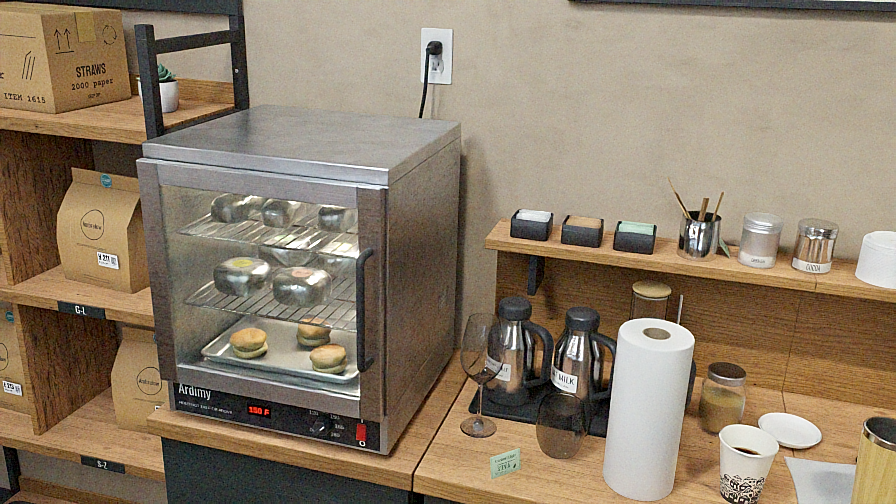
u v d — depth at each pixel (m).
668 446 1.285
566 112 1.636
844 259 1.563
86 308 1.734
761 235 1.481
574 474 1.378
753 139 1.547
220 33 1.699
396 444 1.514
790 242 1.590
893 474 1.220
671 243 1.623
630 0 1.510
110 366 2.172
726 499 1.324
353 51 1.730
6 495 2.544
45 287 1.816
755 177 1.569
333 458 1.471
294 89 1.801
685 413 1.575
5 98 1.696
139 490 2.379
